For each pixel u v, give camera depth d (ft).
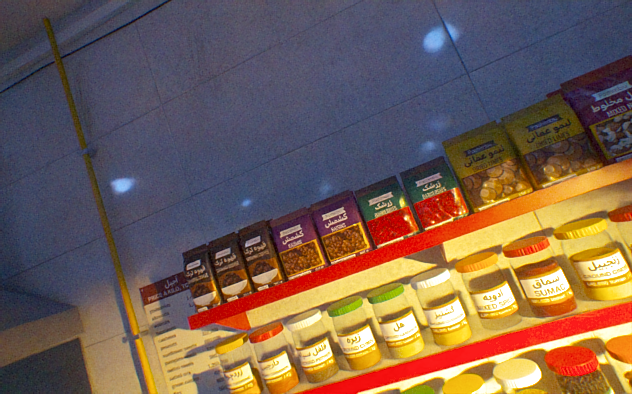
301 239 2.838
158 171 3.883
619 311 2.226
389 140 3.269
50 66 4.361
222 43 3.768
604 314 2.244
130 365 3.828
